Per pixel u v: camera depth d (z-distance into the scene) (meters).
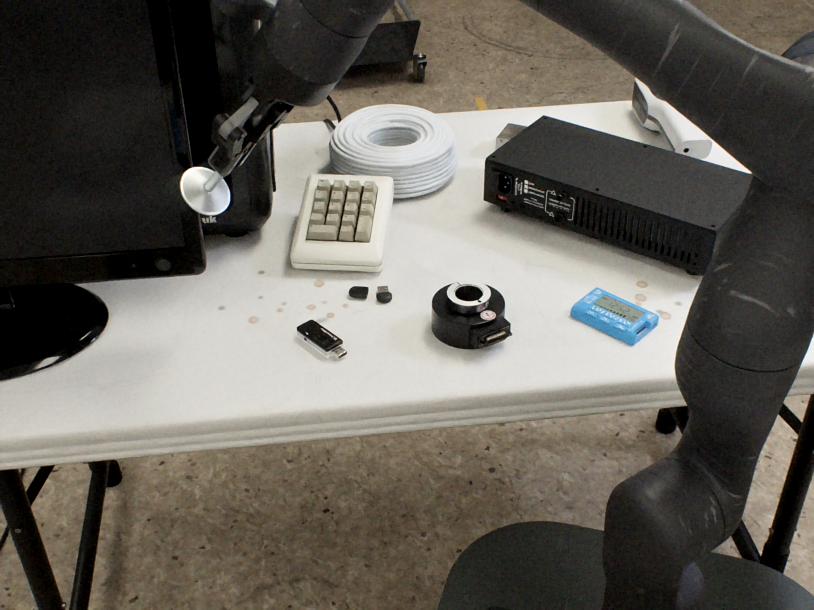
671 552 0.894
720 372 0.774
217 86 1.127
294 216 1.317
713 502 0.908
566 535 1.306
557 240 1.262
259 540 1.695
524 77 3.128
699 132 1.359
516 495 1.765
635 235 1.200
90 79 0.944
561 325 1.126
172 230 1.036
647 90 1.468
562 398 1.056
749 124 0.634
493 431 1.893
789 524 1.412
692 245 1.161
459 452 1.850
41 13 0.907
